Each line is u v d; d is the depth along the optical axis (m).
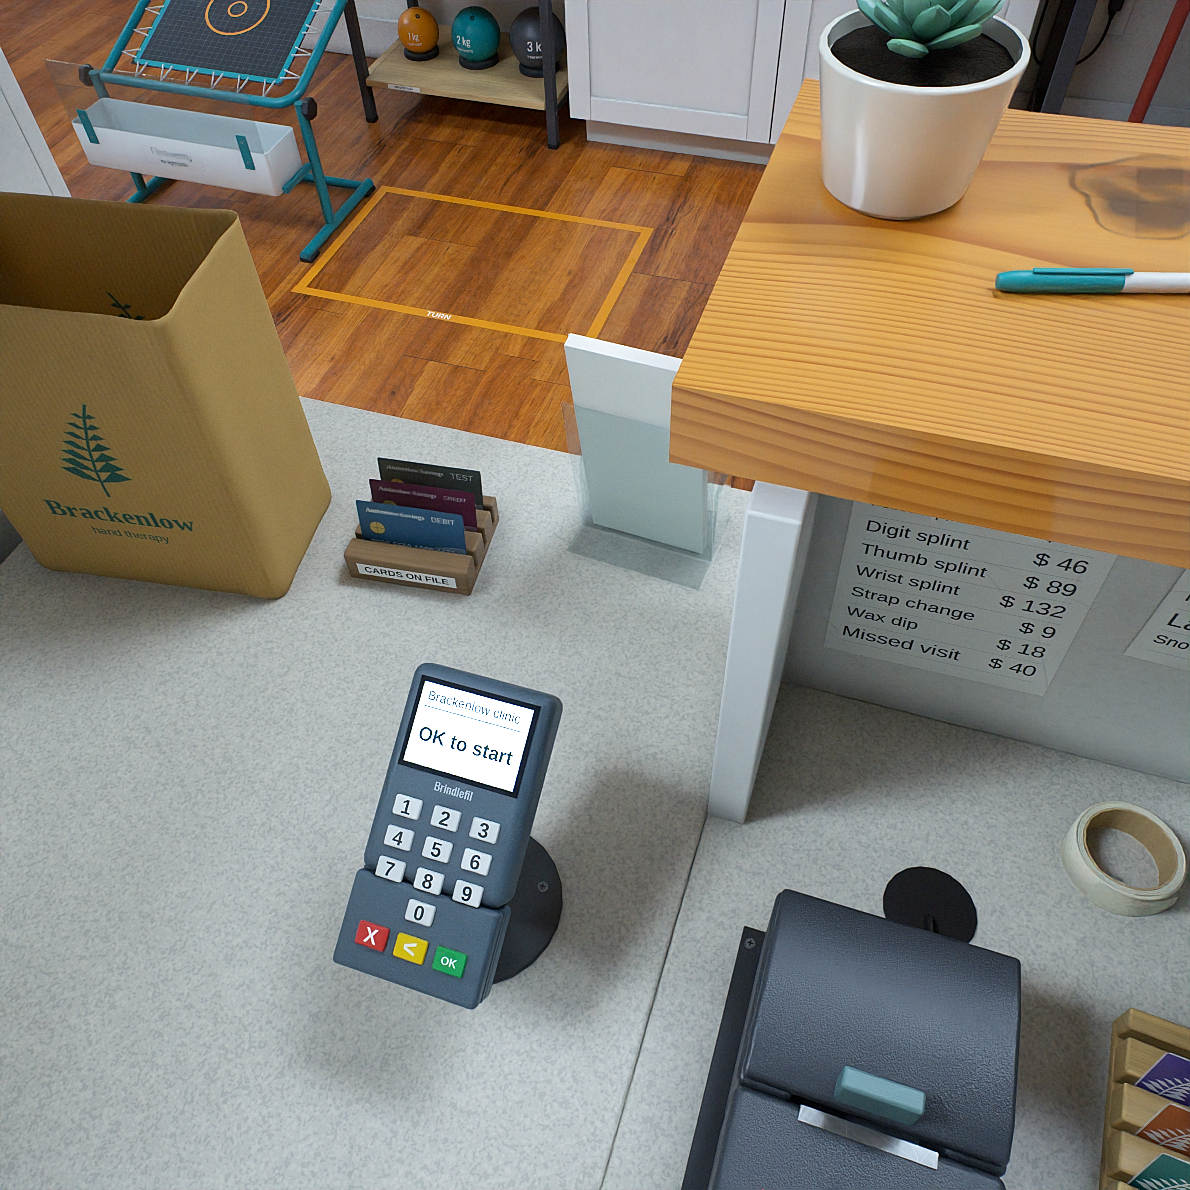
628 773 0.684
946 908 0.618
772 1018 0.483
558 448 1.962
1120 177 0.510
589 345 0.645
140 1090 0.570
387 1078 0.569
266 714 0.723
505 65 2.728
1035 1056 0.567
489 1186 0.535
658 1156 0.541
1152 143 0.530
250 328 0.687
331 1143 0.550
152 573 0.790
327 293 2.305
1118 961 0.598
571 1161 0.541
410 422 0.914
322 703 0.727
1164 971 0.593
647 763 0.688
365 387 2.094
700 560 0.801
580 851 0.650
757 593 0.476
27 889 0.646
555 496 0.850
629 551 0.809
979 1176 0.452
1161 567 0.541
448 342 2.180
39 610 0.789
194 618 0.780
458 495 0.774
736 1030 0.576
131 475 0.701
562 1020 0.585
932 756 0.685
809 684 0.722
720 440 0.438
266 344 0.710
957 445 0.400
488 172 2.618
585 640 0.755
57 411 0.663
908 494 0.427
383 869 0.528
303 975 0.606
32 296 0.749
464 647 0.754
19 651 0.765
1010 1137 0.452
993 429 0.399
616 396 0.672
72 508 0.744
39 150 0.805
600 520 0.816
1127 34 2.405
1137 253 0.470
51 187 0.823
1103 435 0.395
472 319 2.228
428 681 0.539
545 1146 0.546
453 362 2.137
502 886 0.518
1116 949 0.602
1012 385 0.415
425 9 2.713
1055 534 0.418
